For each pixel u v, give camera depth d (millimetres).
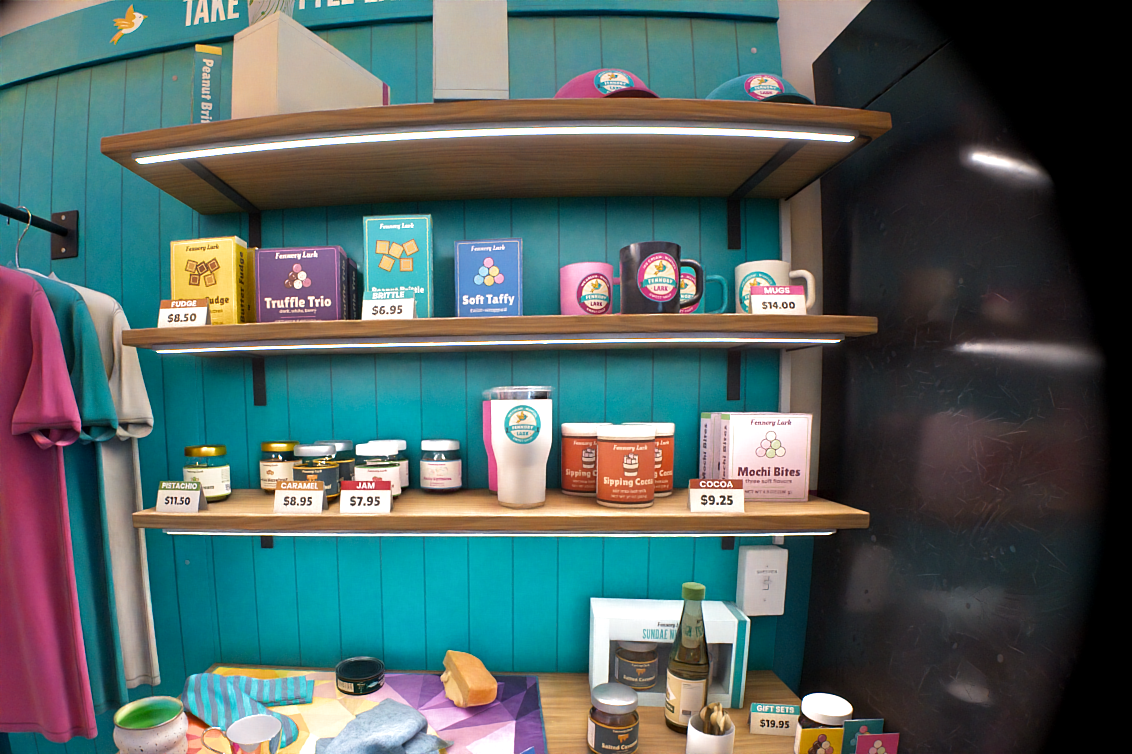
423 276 830
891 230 712
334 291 827
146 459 1020
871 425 782
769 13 857
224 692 873
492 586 1002
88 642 820
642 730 818
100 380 790
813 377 956
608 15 888
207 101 763
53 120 966
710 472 885
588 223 928
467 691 860
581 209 927
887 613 737
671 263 721
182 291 849
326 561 1017
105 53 935
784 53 899
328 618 1028
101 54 936
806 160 740
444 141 717
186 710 845
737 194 880
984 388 563
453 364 967
